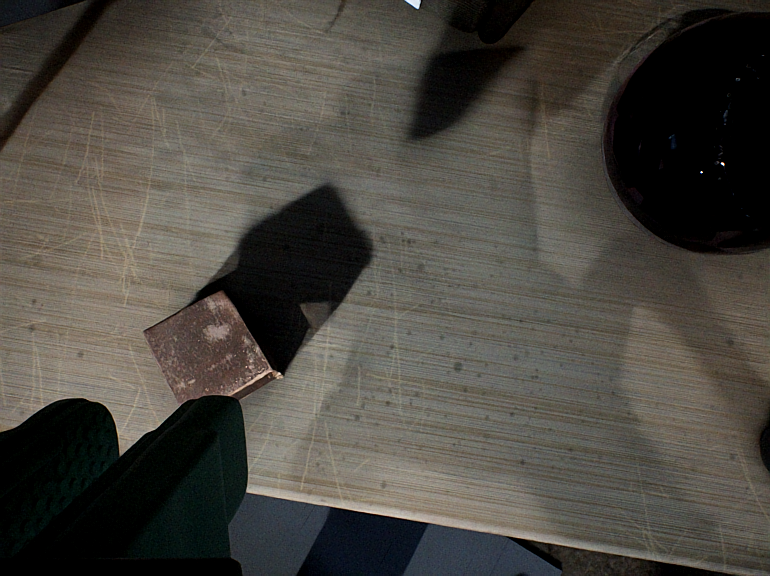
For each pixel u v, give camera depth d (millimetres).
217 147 239
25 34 246
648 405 225
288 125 242
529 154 243
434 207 237
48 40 246
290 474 216
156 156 238
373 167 240
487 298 231
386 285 230
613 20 256
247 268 230
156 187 235
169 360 200
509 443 220
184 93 243
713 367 228
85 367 221
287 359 224
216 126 241
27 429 126
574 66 251
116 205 233
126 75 244
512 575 951
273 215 234
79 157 236
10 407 217
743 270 236
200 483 111
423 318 228
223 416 135
